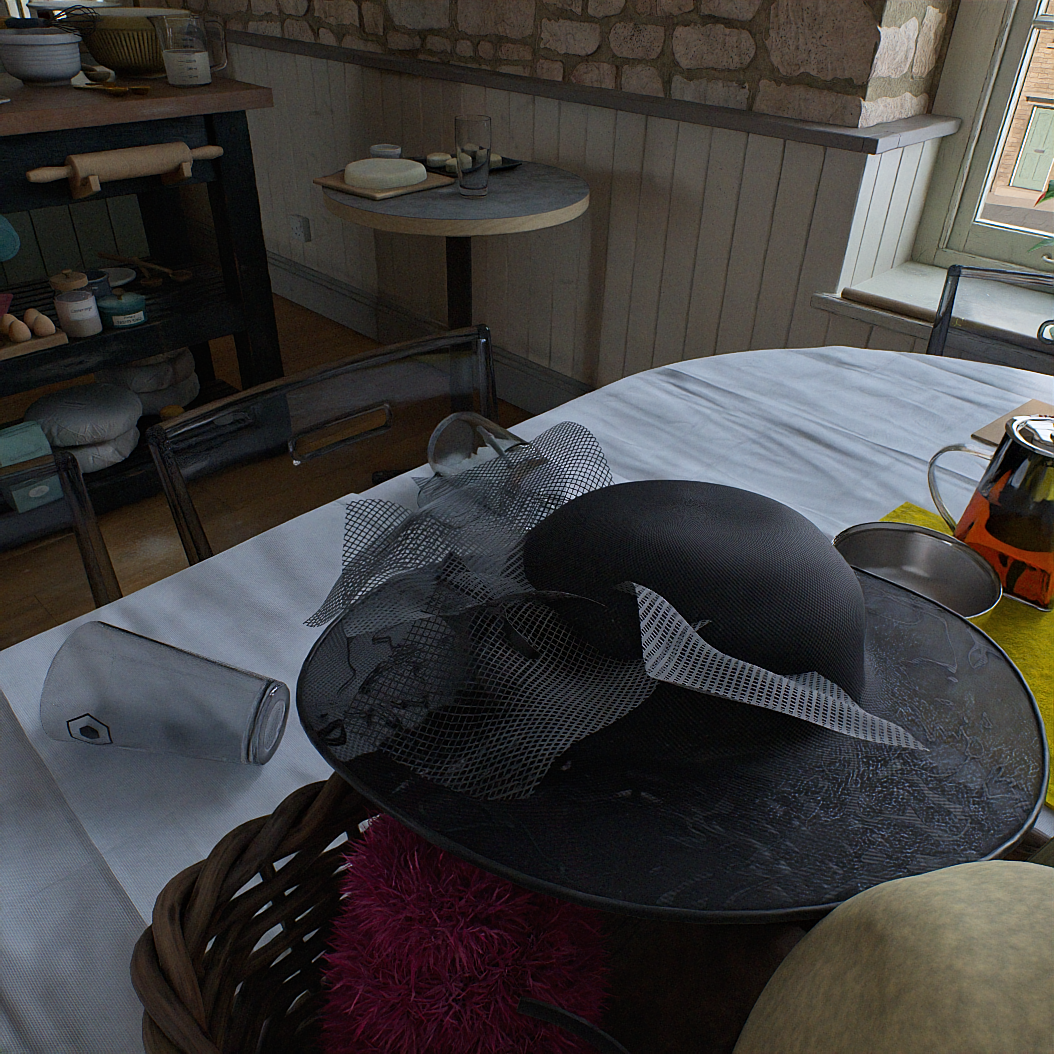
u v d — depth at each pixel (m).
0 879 0.549
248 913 0.412
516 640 0.368
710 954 0.510
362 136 2.852
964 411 1.142
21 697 0.676
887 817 0.358
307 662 0.449
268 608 0.773
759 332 2.084
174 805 0.598
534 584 0.409
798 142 1.840
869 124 1.804
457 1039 0.336
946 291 1.947
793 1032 0.272
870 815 0.357
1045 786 0.398
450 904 0.333
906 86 1.873
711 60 1.961
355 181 1.861
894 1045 0.228
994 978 0.226
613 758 0.380
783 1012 0.288
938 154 2.001
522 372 2.723
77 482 2.166
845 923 0.287
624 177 2.186
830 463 1.018
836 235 1.859
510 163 2.129
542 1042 0.353
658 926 0.524
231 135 2.027
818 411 1.132
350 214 1.790
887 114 1.847
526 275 2.565
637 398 1.148
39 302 2.180
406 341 3.092
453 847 0.320
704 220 2.072
